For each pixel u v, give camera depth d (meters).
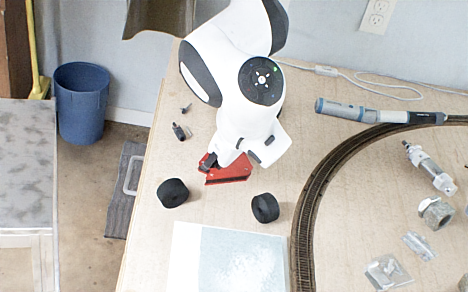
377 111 1.475
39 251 1.161
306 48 1.628
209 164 1.094
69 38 2.743
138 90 2.916
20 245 1.143
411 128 1.497
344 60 1.647
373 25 1.568
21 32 2.509
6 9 2.269
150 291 1.010
